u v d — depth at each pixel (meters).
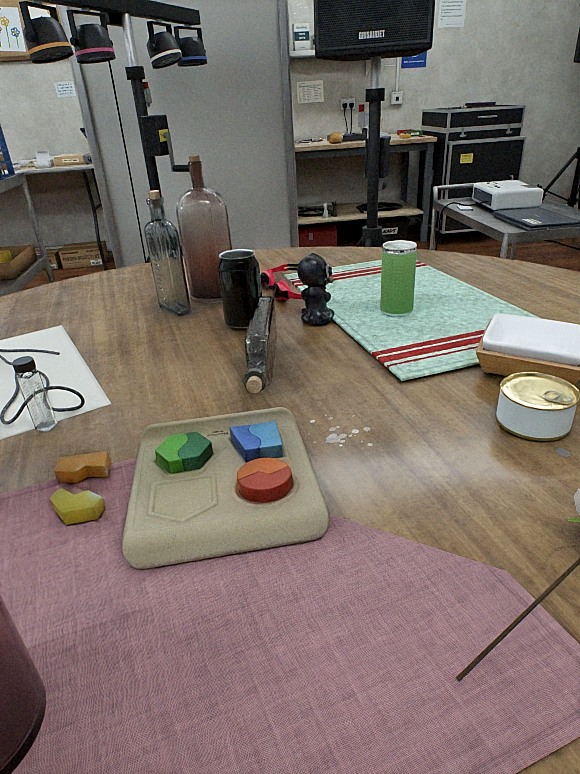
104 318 0.925
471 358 0.692
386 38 1.603
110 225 2.641
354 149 3.743
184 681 0.338
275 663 0.346
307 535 0.433
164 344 0.811
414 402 0.619
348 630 0.364
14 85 3.819
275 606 0.384
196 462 0.505
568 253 3.635
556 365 0.603
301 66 3.974
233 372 0.715
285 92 2.445
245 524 0.433
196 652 0.356
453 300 0.884
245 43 2.357
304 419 0.602
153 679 0.341
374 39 1.611
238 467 0.507
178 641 0.364
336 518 0.461
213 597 0.395
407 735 0.302
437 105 4.218
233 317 0.824
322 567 0.414
